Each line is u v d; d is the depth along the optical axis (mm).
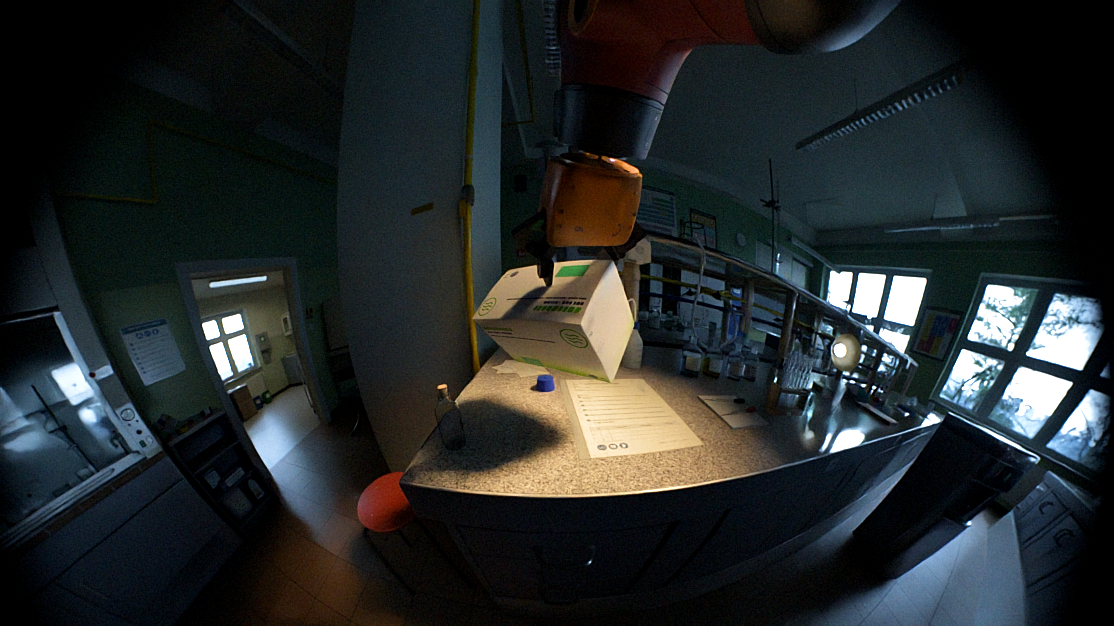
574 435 387
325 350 2020
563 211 162
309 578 605
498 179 811
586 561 350
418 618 643
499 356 815
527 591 522
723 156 1380
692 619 594
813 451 269
